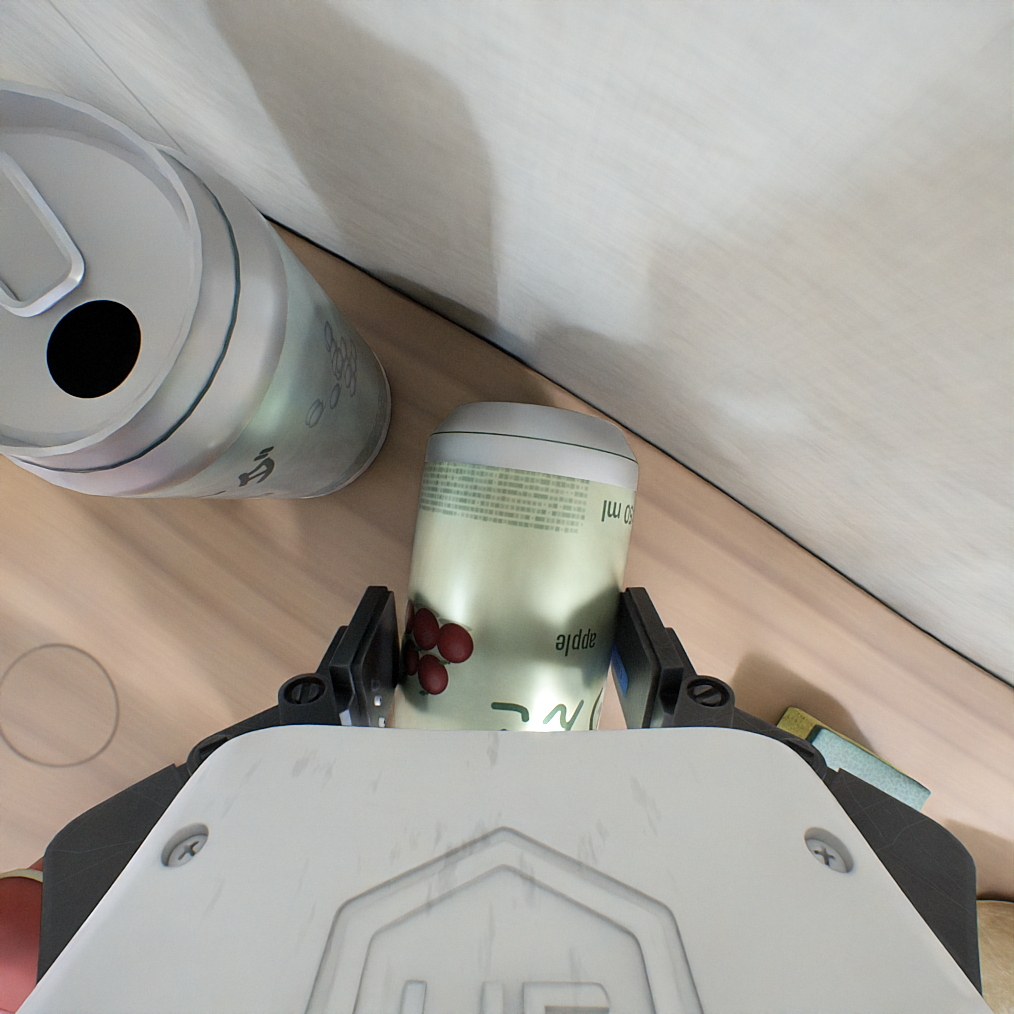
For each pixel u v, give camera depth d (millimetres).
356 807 59
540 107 63
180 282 67
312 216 158
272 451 98
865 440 93
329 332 106
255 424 84
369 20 64
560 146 68
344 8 64
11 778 184
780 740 92
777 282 69
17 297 66
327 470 139
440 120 76
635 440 188
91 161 66
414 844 54
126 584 184
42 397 67
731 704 96
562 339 145
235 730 94
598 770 65
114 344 112
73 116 65
